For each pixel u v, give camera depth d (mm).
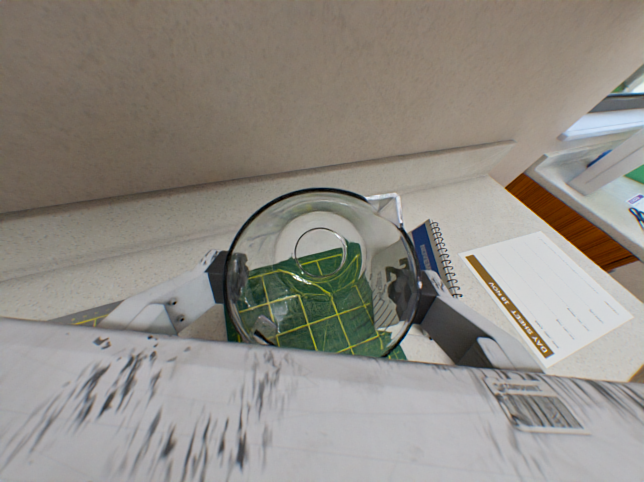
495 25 285
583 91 495
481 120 440
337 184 406
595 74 459
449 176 551
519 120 493
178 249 355
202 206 326
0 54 158
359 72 269
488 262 427
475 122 438
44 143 209
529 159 704
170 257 345
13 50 159
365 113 321
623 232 600
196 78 213
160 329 61
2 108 180
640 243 580
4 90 173
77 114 201
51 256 297
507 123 485
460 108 389
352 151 375
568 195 682
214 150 280
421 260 280
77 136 215
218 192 316
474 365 60
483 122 448
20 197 239
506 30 297
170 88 212
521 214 534
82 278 308
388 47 258
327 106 290
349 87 280
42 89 180
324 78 259
